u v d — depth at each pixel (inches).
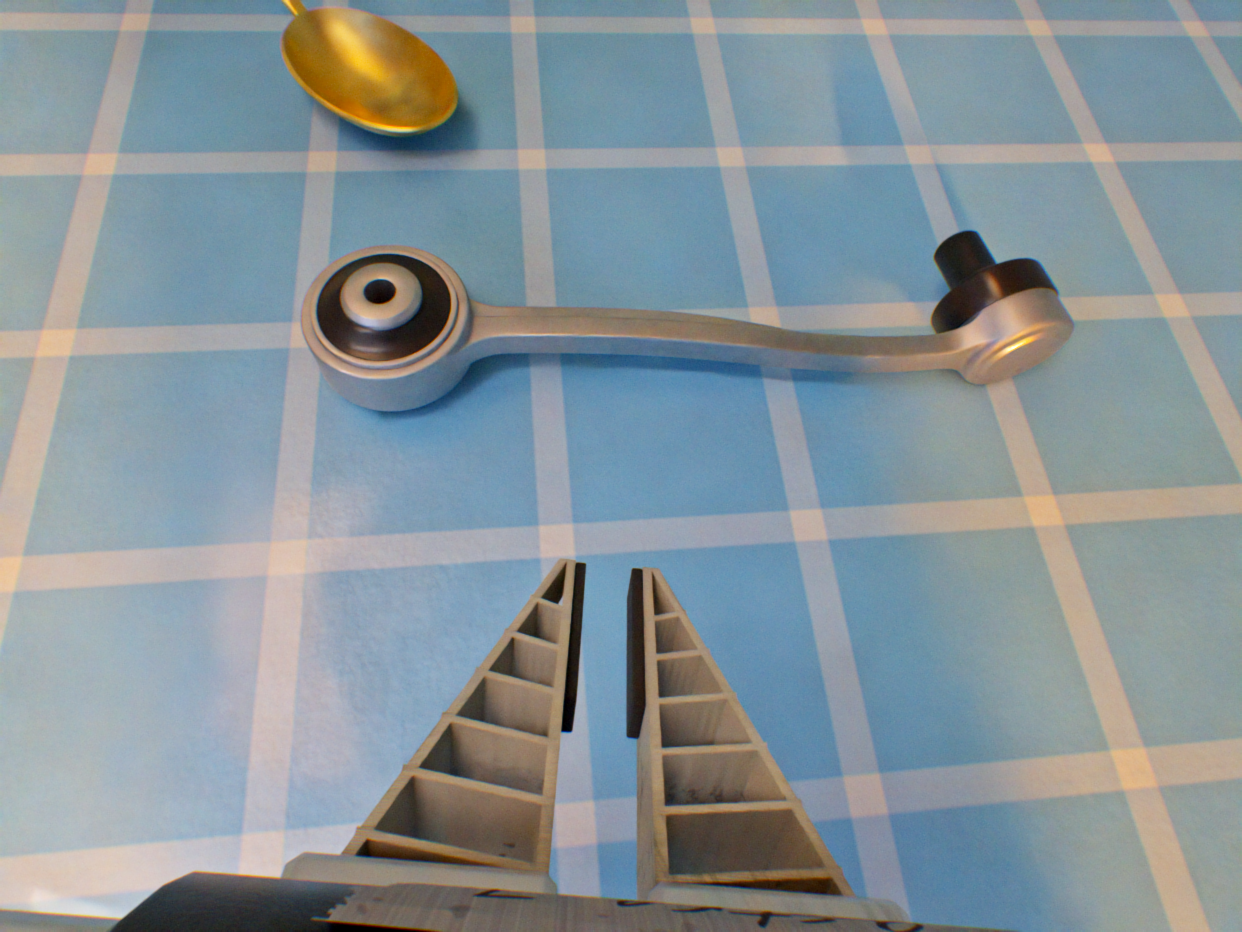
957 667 9.12
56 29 12.53
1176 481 10.41
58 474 9.34
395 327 8.99
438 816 4.01
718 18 13.82
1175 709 9.09
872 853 8.20
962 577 9.60
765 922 2.10
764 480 9.98
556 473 9.81
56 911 7.47
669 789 4.34
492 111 12.44
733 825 3.97
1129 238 12.25
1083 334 11.36
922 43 13.93
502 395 10.24
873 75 13.46
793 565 9.51
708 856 4.10
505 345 9.69
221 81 12.30
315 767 8.17
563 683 4.52
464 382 10.28
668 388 10.47
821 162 12.48
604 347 9.82
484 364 10.42
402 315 8.96
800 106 13.00
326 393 10.07
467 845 4.11
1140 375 11.12
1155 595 9.68
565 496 9.69
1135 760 8.80
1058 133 13.17
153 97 12.05
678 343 9.72
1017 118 13.26
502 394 10.25
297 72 11.58
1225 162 13.15
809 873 3.64
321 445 9.75
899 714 8.84
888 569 9.58
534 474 9.79
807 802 8.37
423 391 9.41
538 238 11.41
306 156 11.76
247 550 9.11
